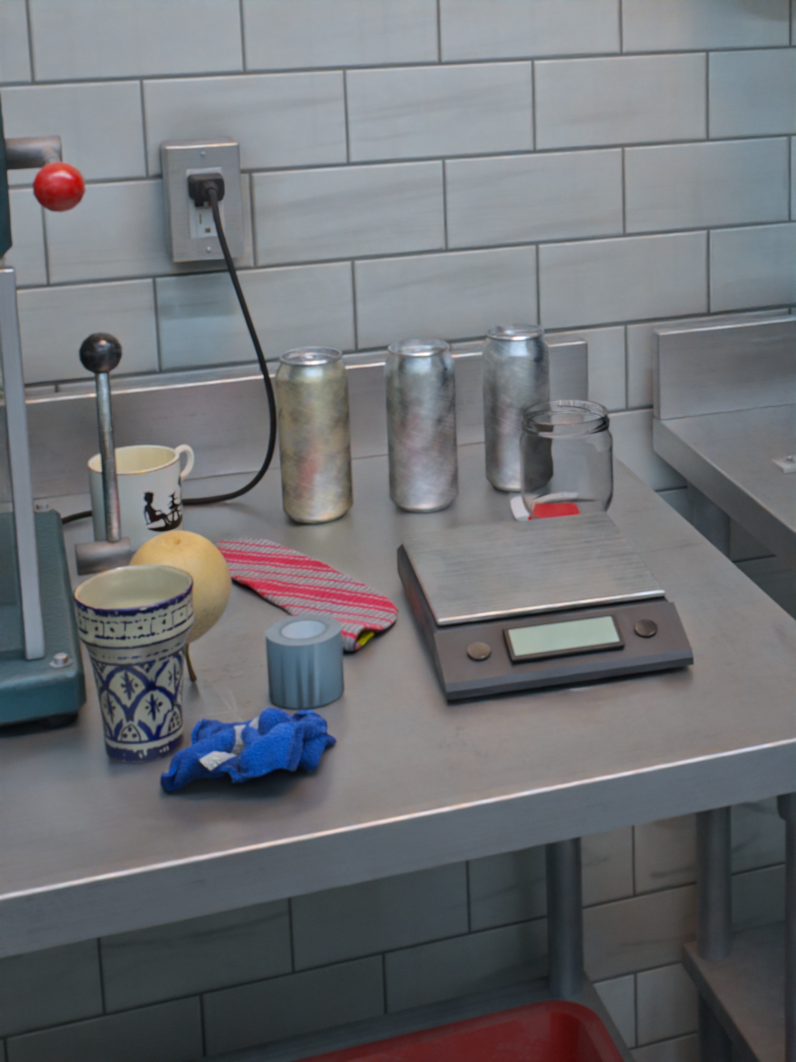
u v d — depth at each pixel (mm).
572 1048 1813
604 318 2034
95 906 1132
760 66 2050
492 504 1770
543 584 1464
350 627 1445
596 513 1620
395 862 1201
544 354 1785
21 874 1133
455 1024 1800
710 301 2078
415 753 1282
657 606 1442
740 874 2228
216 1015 2010
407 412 1720
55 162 1286
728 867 2106
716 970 2101
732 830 2213
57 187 1207
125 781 1246
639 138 2012
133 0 1792
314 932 2035
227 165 1809
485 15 1924
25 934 1119
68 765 1268
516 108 1955
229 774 1255
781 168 2082
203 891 1156
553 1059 1821
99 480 1644
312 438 1696
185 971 1988
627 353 2052
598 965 2177
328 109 1881
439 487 1740
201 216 1807
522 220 1979
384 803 1215
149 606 1239
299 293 1903
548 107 1968
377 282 1932
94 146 1803
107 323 1837
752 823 2221
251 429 1859
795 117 2077
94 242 1819
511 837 1229
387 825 1195
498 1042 1801
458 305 1969
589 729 1315
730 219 2070
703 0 2011
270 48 1849
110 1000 1962
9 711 1301
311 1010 2051
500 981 2132
